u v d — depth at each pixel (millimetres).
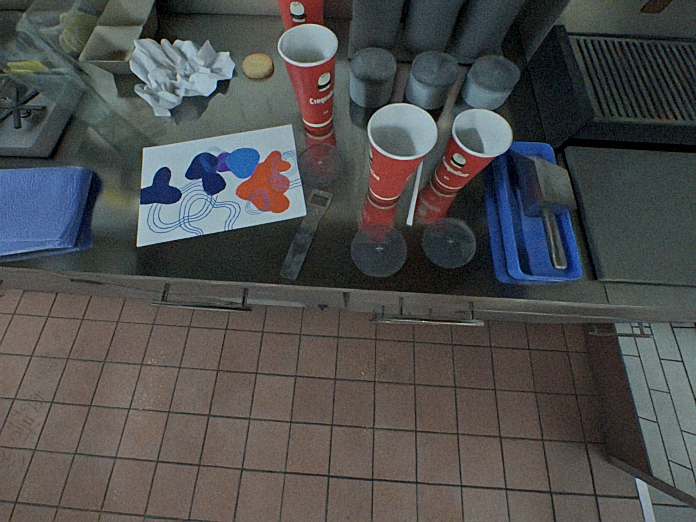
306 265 378
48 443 1060
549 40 452
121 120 469
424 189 419
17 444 1059
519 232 390
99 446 1057
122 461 1041
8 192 396
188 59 507
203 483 1016
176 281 420
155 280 421
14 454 1048
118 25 527
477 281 369
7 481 1018
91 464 1037
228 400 1111
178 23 557
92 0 552
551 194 392
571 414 1088
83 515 983
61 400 1112
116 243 391
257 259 382
